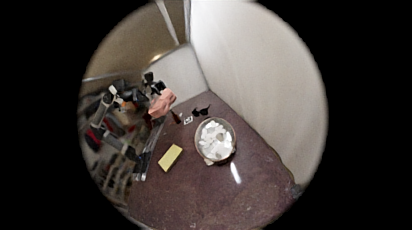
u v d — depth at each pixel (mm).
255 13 51
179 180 290
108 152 985
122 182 814
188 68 1050
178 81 1121
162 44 1421
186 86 1186
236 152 308
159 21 582
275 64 109
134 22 318
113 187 540
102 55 348
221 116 557
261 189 147
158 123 869
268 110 208
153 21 515
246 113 387
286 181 113
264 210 84
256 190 154
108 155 949
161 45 1445
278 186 120
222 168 277
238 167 252
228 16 114
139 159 414
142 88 582
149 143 624
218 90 773
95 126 191
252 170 217
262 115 251
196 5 148
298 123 101
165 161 391
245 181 198
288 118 135
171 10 442
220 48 295
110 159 884
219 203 167
